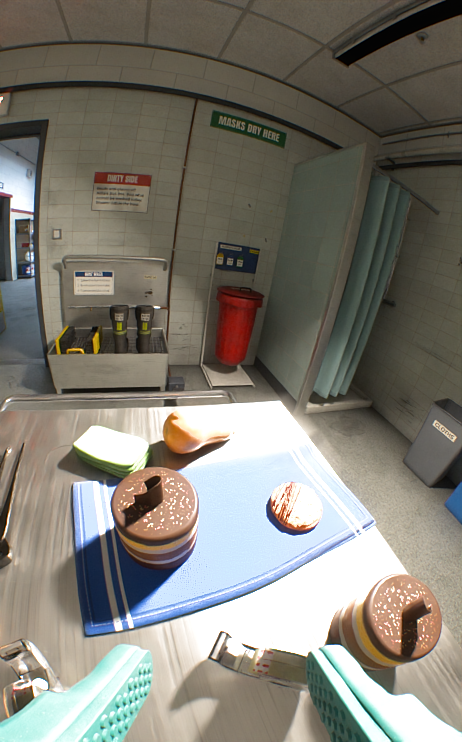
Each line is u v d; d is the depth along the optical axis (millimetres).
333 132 1724
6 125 952
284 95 1447
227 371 2545
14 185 4439
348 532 288
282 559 250
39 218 1476
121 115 1260
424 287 1803
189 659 150
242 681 136
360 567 246
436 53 514
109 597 182
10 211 4650
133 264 1898
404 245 1923
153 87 1163
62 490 276
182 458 372
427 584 877
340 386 2043
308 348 1911
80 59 861
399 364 2130
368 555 261
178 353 2501
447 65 557
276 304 2340
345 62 884
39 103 967
